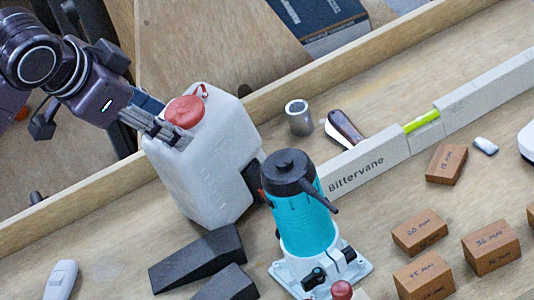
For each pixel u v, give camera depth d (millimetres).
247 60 1875
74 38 1495
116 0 2143
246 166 1742
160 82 1832
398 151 1752
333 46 2928
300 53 1910
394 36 1906
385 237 1679
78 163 2904
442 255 1634
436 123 1758
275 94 1872
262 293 1664
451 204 1691
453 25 1943
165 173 1691
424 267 1568
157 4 1757
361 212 1721
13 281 1791
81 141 2956
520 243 1615
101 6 1855
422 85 1866
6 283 1791
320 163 1805
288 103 1846
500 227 1594
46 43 1380
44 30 1387
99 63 1471
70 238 1823
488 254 1572
